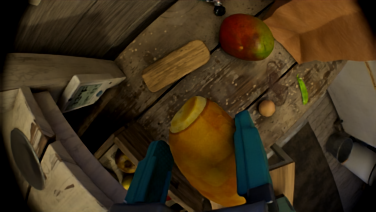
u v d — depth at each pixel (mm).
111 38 383
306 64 411
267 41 291
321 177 1411
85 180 135
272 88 427
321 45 264
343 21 164
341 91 943
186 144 135
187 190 398
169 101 444
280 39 389
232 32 315
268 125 444
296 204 1478
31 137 121
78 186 126
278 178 681
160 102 445
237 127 118
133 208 58
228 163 131
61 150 132
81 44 298
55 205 136
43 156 124
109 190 162
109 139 325
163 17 407
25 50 161
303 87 418
